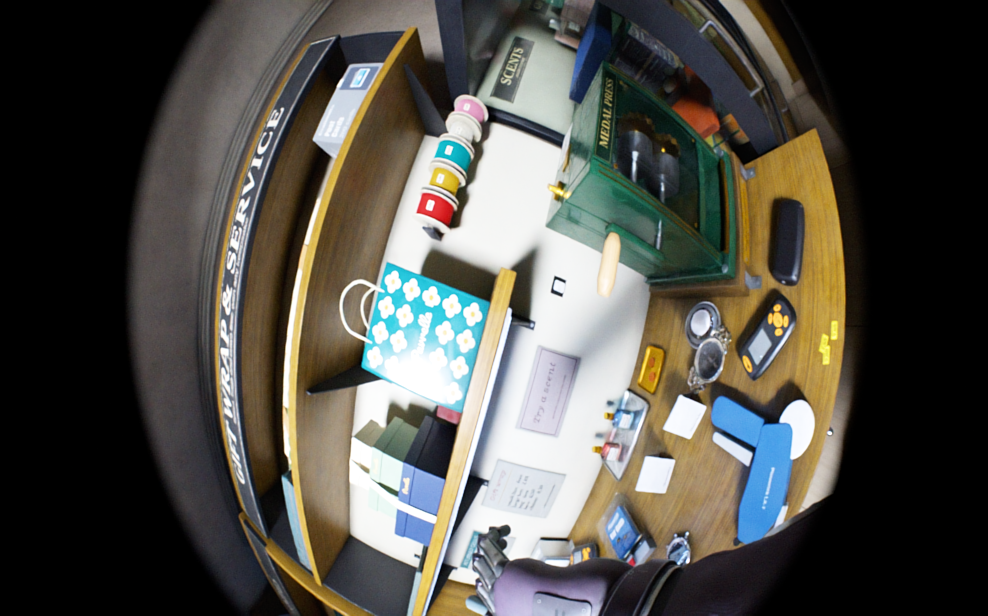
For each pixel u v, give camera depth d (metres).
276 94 0.273
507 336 0.538
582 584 0.070
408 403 0.519
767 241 0.196
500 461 0.525
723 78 0.162
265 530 0.229
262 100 0.514
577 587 0.070
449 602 0.414
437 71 0.584
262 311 0.419
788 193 0.135
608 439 0.545
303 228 0.513
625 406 0.536
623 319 0.556
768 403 0.146
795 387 0.098
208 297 0.468
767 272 0.194
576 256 0.553
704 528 0.165
